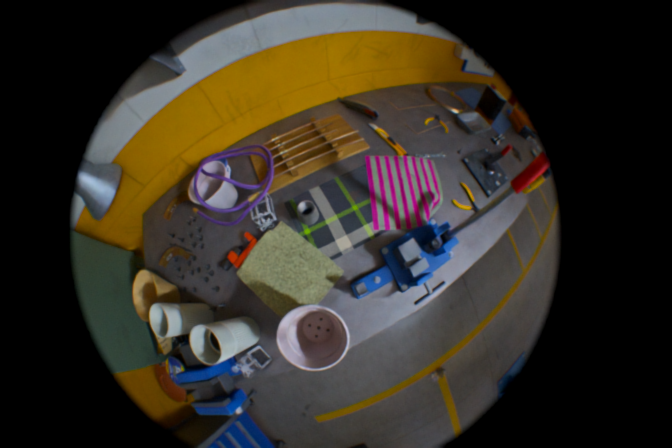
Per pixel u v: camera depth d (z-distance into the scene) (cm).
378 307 41.9
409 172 49.8
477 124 52.6
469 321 107.7
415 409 93.1
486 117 49.4
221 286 47.9
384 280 42.0
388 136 53.2
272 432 99.8
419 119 55.4
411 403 96.0
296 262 45.9
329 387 110.6
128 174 42.0
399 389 102.3
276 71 42.2
